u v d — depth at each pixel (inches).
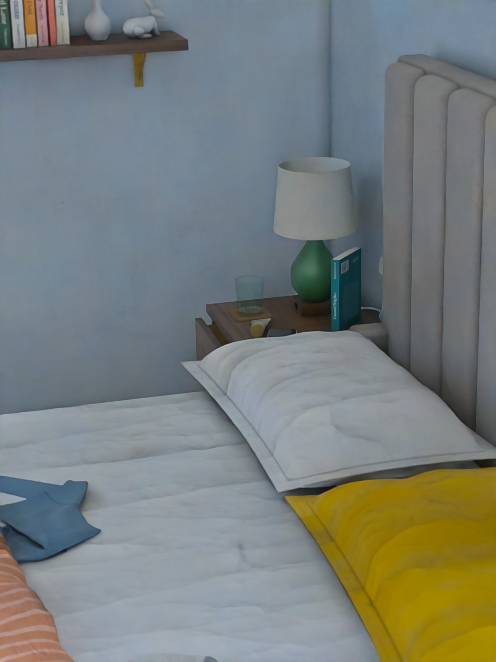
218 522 105.20
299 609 93.24
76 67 154.72
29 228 158.96
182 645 89.48
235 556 100.23
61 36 146.86
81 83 155.39
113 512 107.16
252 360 119.62
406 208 127.66
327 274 151.10
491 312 111.63
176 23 155.94
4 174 156.39
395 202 129.89
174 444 118.72
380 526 90.93
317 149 164.52
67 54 146.22
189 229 163.67
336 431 107.48
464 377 118.38
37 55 145.49
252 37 158.53
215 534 103.42
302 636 90.13
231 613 92.98
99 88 156.05
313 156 164.66
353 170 157.40
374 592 88.18
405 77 124.65
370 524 91.71
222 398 120.62
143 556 100.56
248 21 157.85
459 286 117.36
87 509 107.74
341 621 91.71
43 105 155.11
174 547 101.70
